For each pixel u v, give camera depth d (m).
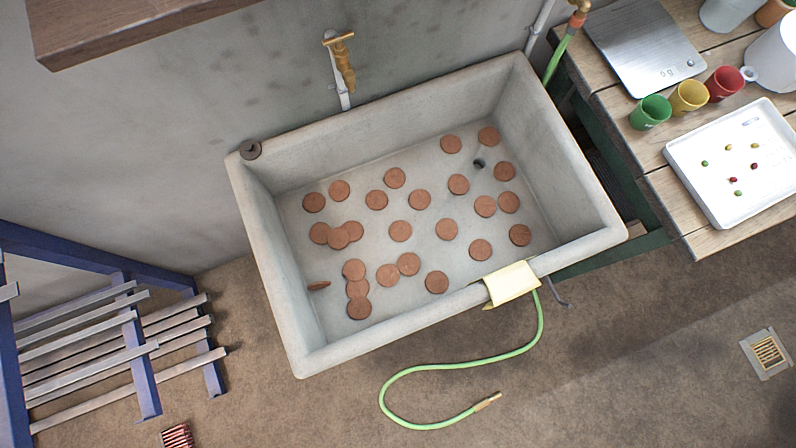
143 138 0.828
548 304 1.688
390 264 1.121
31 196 0.850
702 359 1.626
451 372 1.617
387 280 1.109
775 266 1.727
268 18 0.681
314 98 0.933
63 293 1.365
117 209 1.029
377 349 1.642
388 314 1.092
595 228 0.948
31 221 0.929
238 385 1.606
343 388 1.603
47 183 0.834
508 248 1.140
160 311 1.598
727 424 1.559
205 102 0.804
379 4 0.749
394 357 1.634
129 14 0.387
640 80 0.943
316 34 0.756
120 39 0.392
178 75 0.715
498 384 1.605
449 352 1.638
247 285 1.713
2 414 0.716
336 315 1.092
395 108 0.991
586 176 0.930
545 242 1.144
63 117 0.696
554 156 0.999
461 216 1.166
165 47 0.652
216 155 0.986
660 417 1.568
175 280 1.543
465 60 1.033
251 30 0.689
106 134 0.775
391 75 0.968
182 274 1.622
